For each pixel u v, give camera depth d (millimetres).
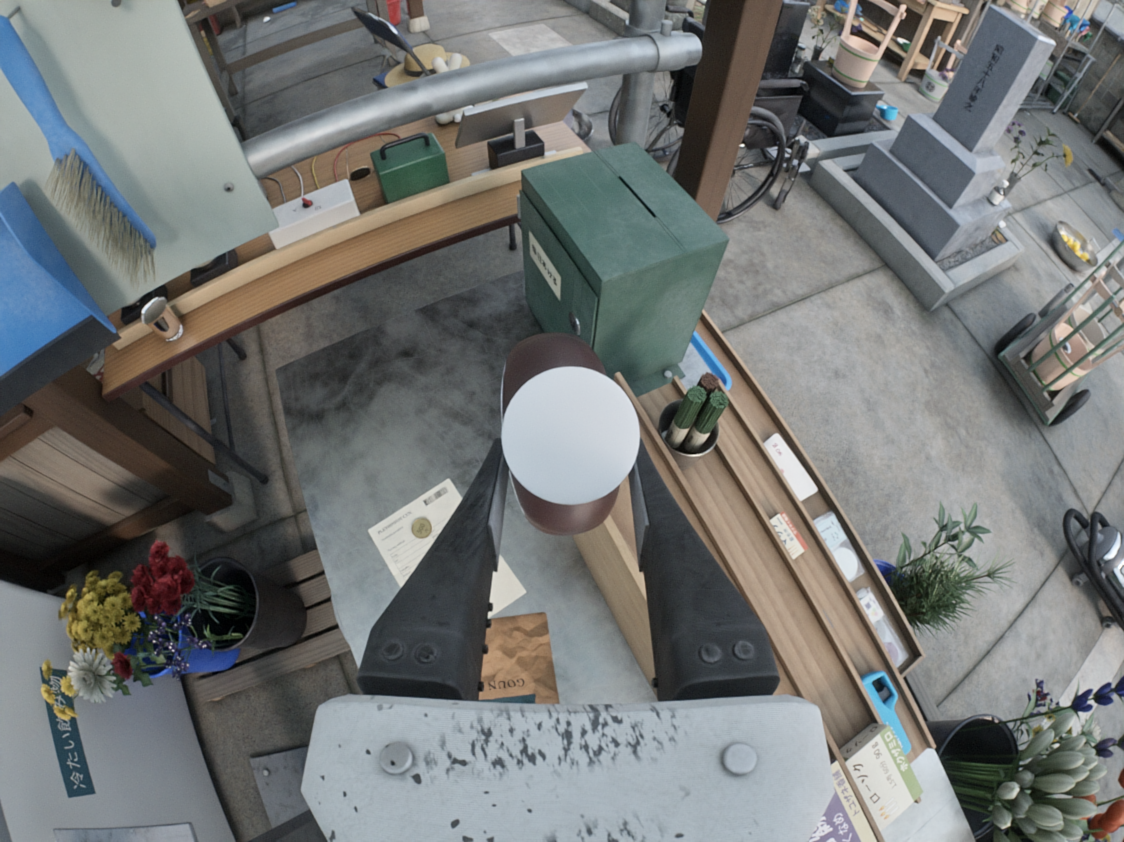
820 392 1707
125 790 721
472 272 1919
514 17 3176
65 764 597
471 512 134
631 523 465
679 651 95
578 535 567
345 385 711
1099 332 1430
